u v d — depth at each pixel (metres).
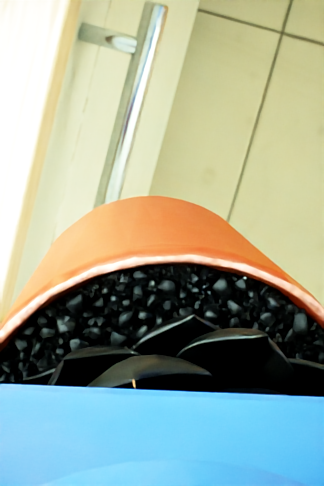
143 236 0.228
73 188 0.628
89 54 0.551
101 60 0.595
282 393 0.196
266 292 0.218
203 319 0.202
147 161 1.057
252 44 1.195
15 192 0.436
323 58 1.188
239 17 1.189
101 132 0.677
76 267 0.217
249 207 1.242
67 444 0.135
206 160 1.235
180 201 0.279
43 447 0.134
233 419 0.145
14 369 0.220
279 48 1.192
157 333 0.202
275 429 0.142
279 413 0.148
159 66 0.911
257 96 1.209
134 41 0.502
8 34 0.420
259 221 1.245
